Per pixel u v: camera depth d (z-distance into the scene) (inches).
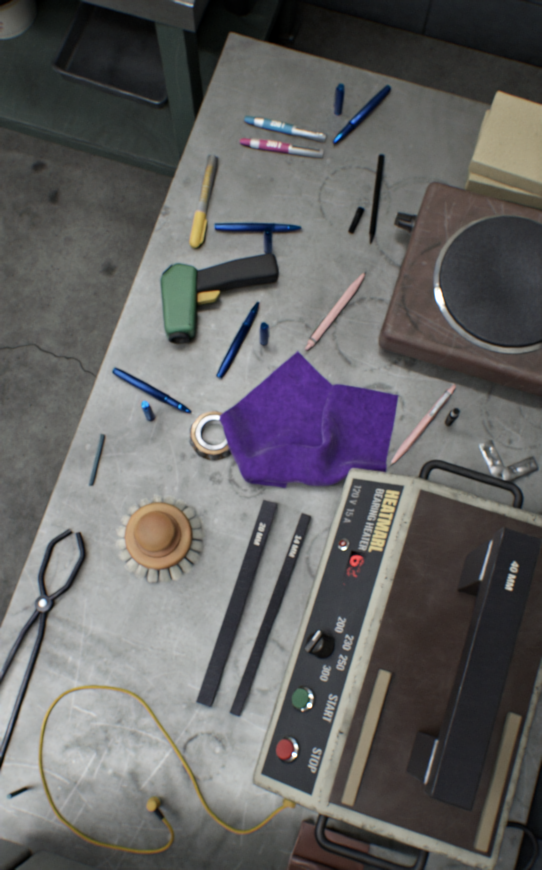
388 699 41.07
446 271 47.59
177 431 49.15
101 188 90.62
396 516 43.23
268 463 47.41
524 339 46.72
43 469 84.31
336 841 44.11
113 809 44.90
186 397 49.56
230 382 49.73
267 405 49.33
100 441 48.82
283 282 51.00
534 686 41.26
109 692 46.15
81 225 89.74
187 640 46.69
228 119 53.30
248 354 50.08
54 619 46.98
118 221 89.80
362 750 40.14
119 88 80.15
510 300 47.21
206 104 53.53
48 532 47.99
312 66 54.03
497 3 86.98
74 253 89.09
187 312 48.96
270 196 52.18
